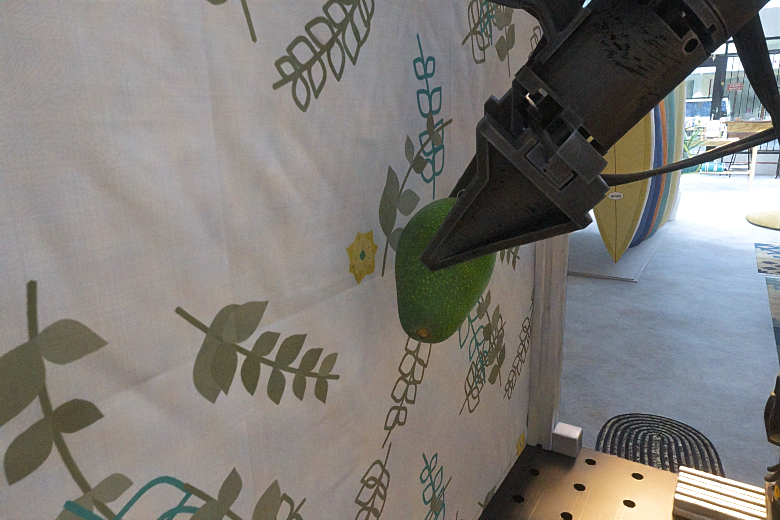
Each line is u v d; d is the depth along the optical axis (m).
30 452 0.170
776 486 0.502
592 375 2.462
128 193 0.188
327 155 0.276
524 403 0.631
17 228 0.160
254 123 0.233
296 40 0.248
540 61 0.247
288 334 0.267
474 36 0.405
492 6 0.426
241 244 0.234
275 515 0.275
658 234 5.170
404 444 0.386
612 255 4.227
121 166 0.185
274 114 0.242
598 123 0.241
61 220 0.170
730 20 0.221
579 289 3.680
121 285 0.190
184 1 0.197
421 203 0.366
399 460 0.382
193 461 0.226
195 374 0.221
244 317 0.241
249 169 0.233
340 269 0.297
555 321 0.602
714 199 7.252
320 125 0.269
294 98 0.251
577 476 0.599
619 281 3.829
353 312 0.312
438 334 0.277
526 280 0.583
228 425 0.240
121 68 0.181
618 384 2.374
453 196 0.329
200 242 0.216
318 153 0.270
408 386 0.381
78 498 0.185
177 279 0.209
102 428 0.190
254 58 0.228
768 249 4.569
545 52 0.246
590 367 2.541
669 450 1.886
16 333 0.163
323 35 0.263
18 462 0.168
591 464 0.630
